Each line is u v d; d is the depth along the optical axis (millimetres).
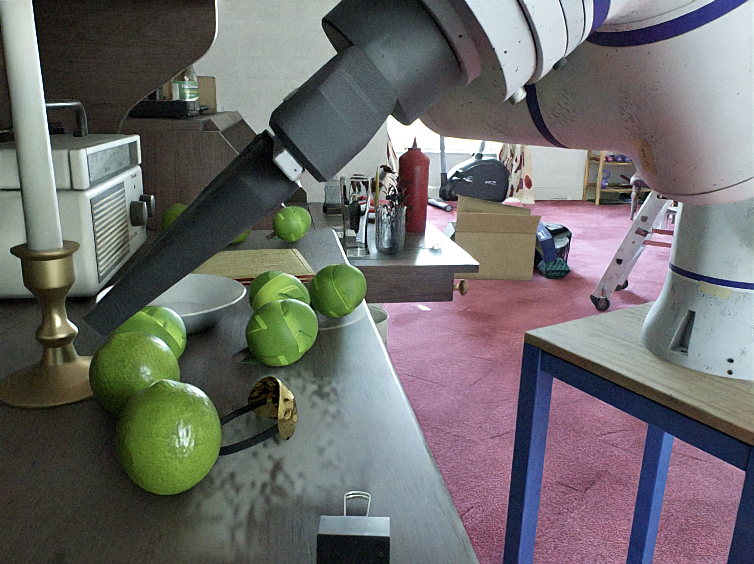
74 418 396
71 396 415
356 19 235
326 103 187
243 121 1909
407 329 3000
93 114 870
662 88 289
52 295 417
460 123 427
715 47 267
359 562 271
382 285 1270
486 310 3305
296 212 878
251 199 205
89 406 412
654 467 1153
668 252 4739
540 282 3852
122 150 777
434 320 3133
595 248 4813
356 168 2355
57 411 404
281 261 754
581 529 1612
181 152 1118
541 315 3247
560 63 252
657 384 744
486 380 2468
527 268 3853
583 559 1506
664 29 265
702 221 774
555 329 919
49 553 279
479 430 2089
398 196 1457
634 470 1880
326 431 387
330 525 276
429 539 294
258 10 2154
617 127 331
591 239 5135
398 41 233
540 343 883
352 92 199
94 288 616
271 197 205
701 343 781
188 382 450
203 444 308
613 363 802
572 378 843
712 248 768
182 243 215
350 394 438
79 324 558
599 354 830
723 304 770
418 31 233
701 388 737
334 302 564
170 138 1108
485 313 3257
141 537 291
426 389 2378
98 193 630
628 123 323
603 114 330
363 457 361
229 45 2170
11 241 589
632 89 300
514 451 959
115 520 302
